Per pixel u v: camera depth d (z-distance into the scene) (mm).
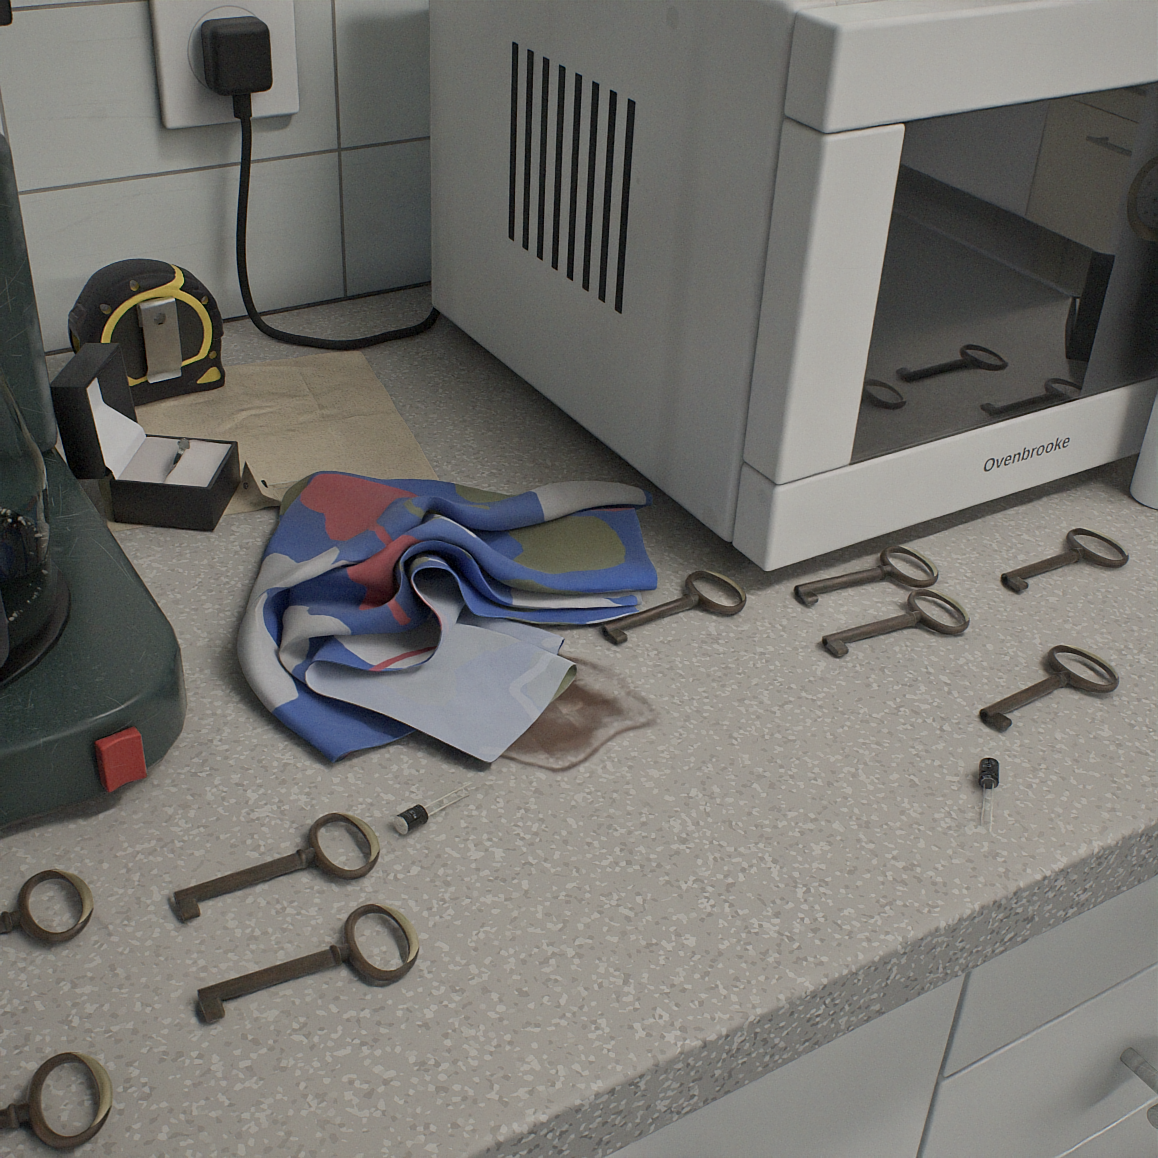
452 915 549
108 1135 466
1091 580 758
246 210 915
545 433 862
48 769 560
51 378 891
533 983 524
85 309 831
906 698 669
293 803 594
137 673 585
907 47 605
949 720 658
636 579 716
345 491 746
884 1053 675
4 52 822
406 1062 494
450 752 624
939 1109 738
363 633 661
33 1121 462
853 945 545
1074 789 623
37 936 525
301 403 873
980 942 580
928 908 562
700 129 675
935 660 694
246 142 892
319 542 718
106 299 824
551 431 864
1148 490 817
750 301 676
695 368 727
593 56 733
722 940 544
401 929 536
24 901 536
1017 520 804
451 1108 480
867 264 654
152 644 601
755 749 635
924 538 784
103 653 594
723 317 697
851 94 602
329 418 863
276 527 764
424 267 1030
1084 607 737
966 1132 770
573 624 705
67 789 569
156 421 845
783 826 596
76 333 832
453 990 520
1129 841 606
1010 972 703
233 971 522
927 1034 689
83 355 748
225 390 885
